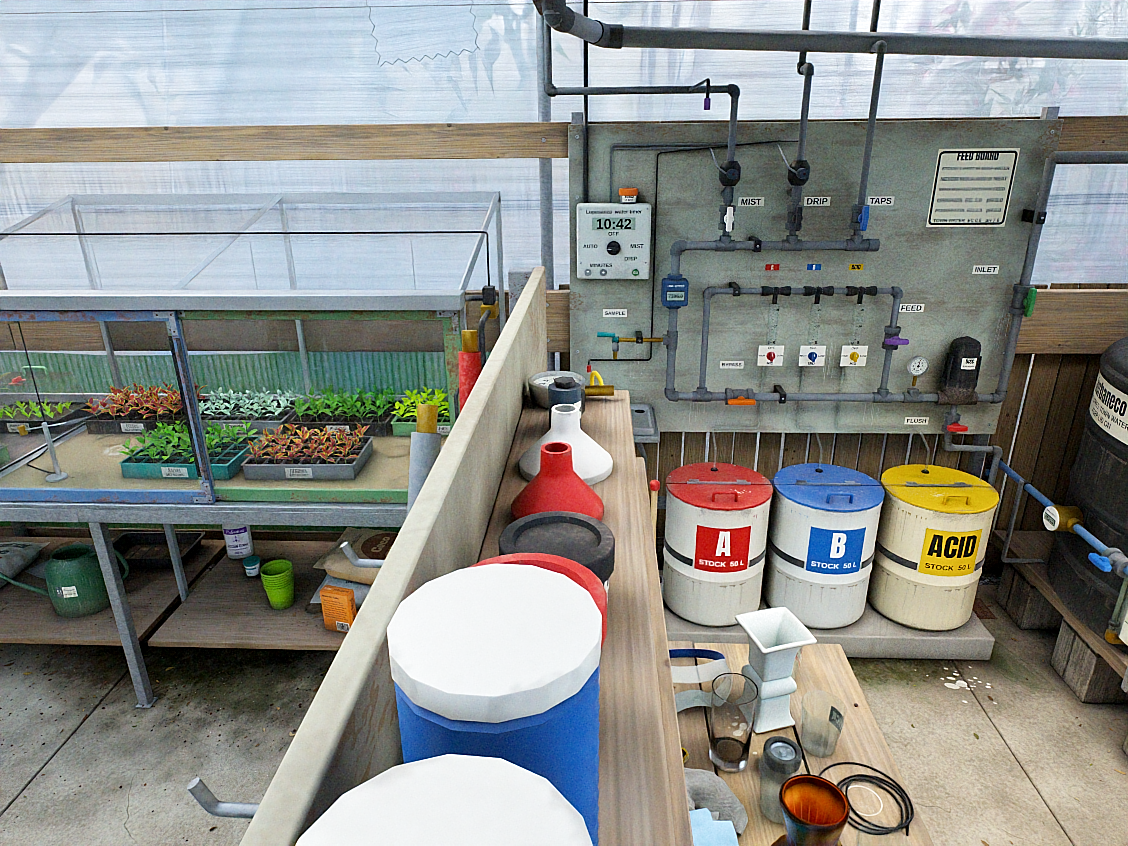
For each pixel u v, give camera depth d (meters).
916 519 2.594
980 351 2.642
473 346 1.024
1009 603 2.962
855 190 2.571
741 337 2.779
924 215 2.590
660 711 0.419
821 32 2.386
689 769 1.177
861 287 2.601
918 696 2.552
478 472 0.574
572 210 2.639
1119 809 2.120
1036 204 2.486
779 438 3.087
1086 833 2.048
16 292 2.009
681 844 0.617
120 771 2.282
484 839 0.165
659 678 0.806
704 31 2.395
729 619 2.733
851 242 2.537
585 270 2.632
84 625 2.610
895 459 3.095
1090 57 2.382
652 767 0.380
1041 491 3.119
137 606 2.713
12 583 2.668
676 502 2.661
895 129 2.494
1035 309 2.745
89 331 2.949
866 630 2.734
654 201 2.615
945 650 2.708
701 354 2.717
